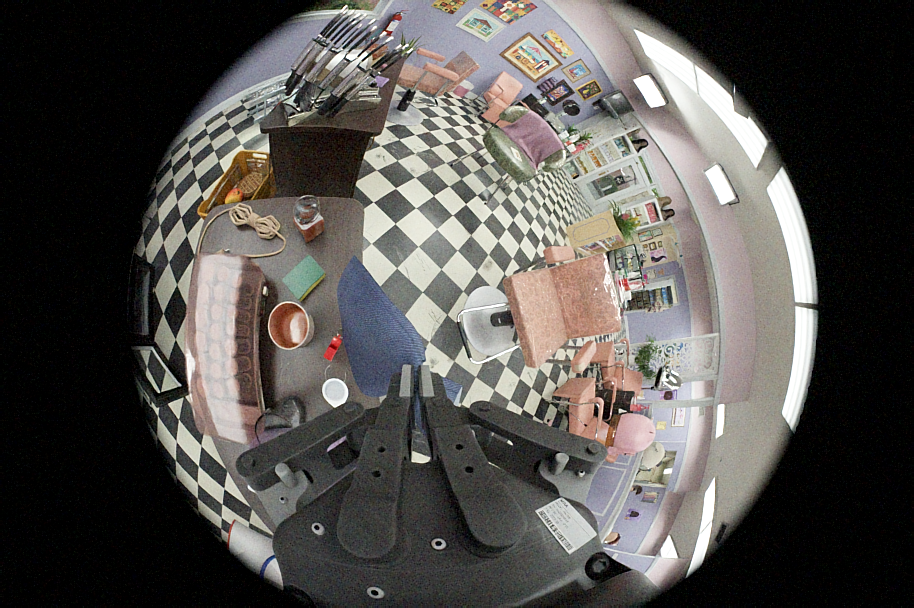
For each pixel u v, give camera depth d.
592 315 1.171
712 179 0.878
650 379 2.470
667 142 1.422
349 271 0.176
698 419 2.318
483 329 1.514
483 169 1.922
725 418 1.209
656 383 2.015
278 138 0.259
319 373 0.305
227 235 0.175
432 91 0.993
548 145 1.392
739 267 0.968
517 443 0.061
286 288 0.282
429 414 0.069
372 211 1.123
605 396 2.087
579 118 2.563
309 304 0.312
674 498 1.680
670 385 1.702
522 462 0.059
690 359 1.844
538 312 1.113
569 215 3.369
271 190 0.622
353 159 0.539
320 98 0.228
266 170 0.557
